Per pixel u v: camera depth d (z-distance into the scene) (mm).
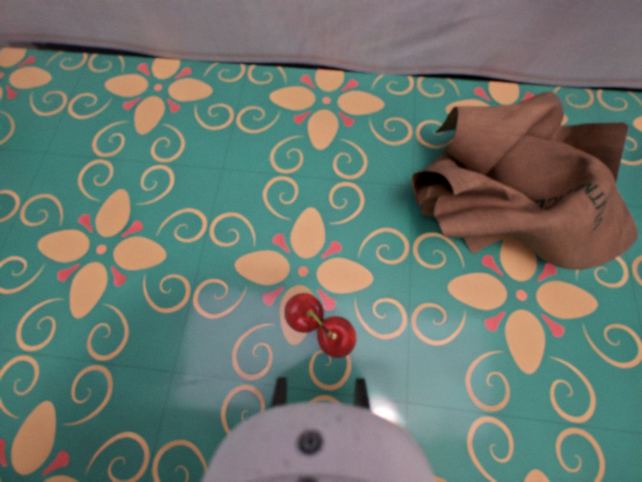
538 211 183
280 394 115
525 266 211
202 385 192
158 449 182
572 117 248
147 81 269
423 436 181
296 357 196
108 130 254
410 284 209
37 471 180
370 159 240
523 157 187
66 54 282
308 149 244
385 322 201
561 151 177
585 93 255
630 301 202
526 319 200
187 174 239
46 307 209
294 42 253
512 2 205
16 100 266
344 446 79
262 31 245
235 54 266
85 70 275
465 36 231
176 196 234
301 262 215
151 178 239
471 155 192
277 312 205
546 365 191
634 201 224
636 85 254
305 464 74
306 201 230
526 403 185
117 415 188
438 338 198
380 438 84
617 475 173
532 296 204
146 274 215
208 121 255
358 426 86
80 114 260
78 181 240
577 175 173
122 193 235
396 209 226
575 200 156
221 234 223
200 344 200
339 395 189
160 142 249
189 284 212
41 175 242
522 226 159
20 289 214
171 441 183
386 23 222
